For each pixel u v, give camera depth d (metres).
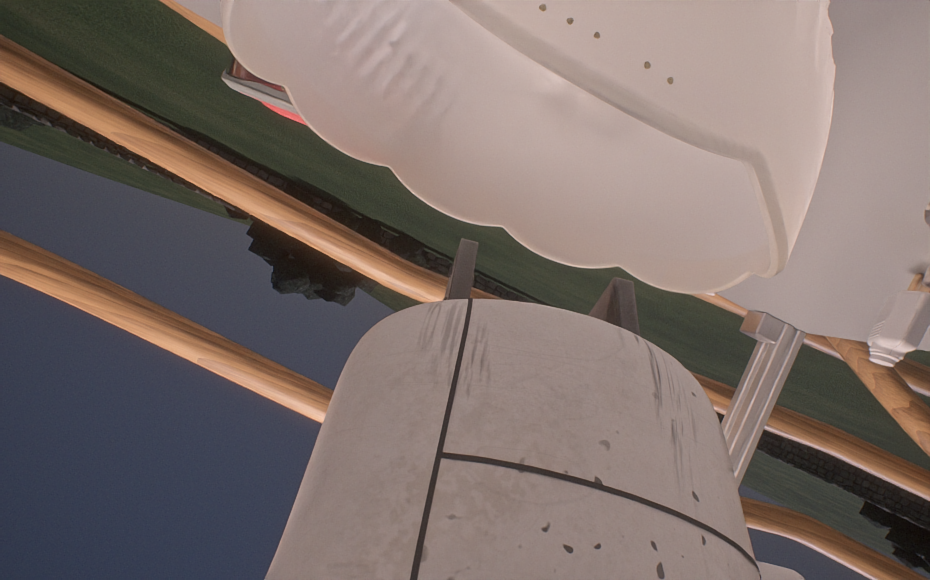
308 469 0.078
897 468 0.792
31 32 7.118
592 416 0.072
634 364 0.081
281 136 5.948
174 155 0.565
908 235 0.292
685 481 0.072
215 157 0.583
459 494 0.063
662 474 0.070
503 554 0.058
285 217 0.593
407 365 0.078
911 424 0.750
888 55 0.186
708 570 0.065
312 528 0.067
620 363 0.080
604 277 5.427
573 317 0.086
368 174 5.762
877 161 0.240
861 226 0.302
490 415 0.070
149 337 0.576
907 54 0.183
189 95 6.081
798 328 0.583
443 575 0.056
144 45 4.644
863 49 0.186
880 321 0.324
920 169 0.236
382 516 0.063
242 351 0.603
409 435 0.070
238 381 0.599
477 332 0.080
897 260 0.326
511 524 0.061
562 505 0.063
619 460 0.069
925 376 0.790
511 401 0.071
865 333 0.495
